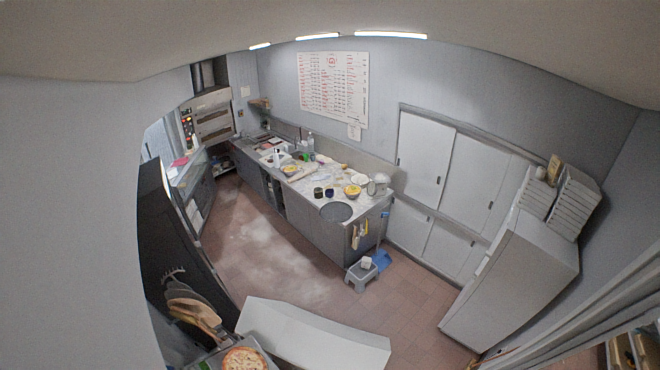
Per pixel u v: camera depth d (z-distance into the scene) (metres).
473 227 1.989
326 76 2.619
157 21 0.237
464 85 1.506
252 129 4.347
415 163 2.238
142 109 1.875
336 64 2.411
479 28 0.481
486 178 1.706
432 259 2.591
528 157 1.285
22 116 0.121
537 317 1.020
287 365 1.761
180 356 1.045
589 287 0.573
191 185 3.116
